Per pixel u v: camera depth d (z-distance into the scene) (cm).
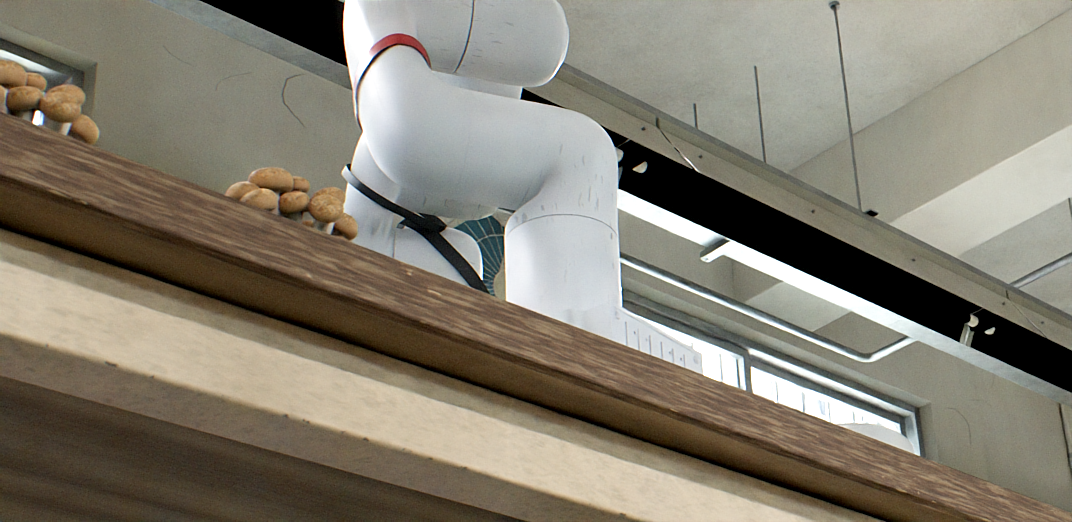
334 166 487.4
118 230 96.7
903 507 140.4
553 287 137.9
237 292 103.2
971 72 561.4
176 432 115.5
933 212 560.8
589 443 120.5
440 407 112.1
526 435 116.5
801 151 588.1
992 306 503.6
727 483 129.2
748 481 131.0
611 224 143.5
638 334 134.2
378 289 106.5
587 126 146.1
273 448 106.3
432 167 139.8
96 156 95.5
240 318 103.5
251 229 101.3
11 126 92.5
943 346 604.6
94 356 95.7
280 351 104.7
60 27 439.3
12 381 107.8
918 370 657.4
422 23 154.2
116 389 98.4
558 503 117.5
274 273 101.7
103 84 442.4
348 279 105.1
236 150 464.9
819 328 622.3
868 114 576.3
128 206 95.9
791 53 545.3
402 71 142.0
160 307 99.9
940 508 141.0
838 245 489.2
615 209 145.1
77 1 445.9
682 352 138.7
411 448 109.2
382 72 142.9
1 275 93.5
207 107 463.2
